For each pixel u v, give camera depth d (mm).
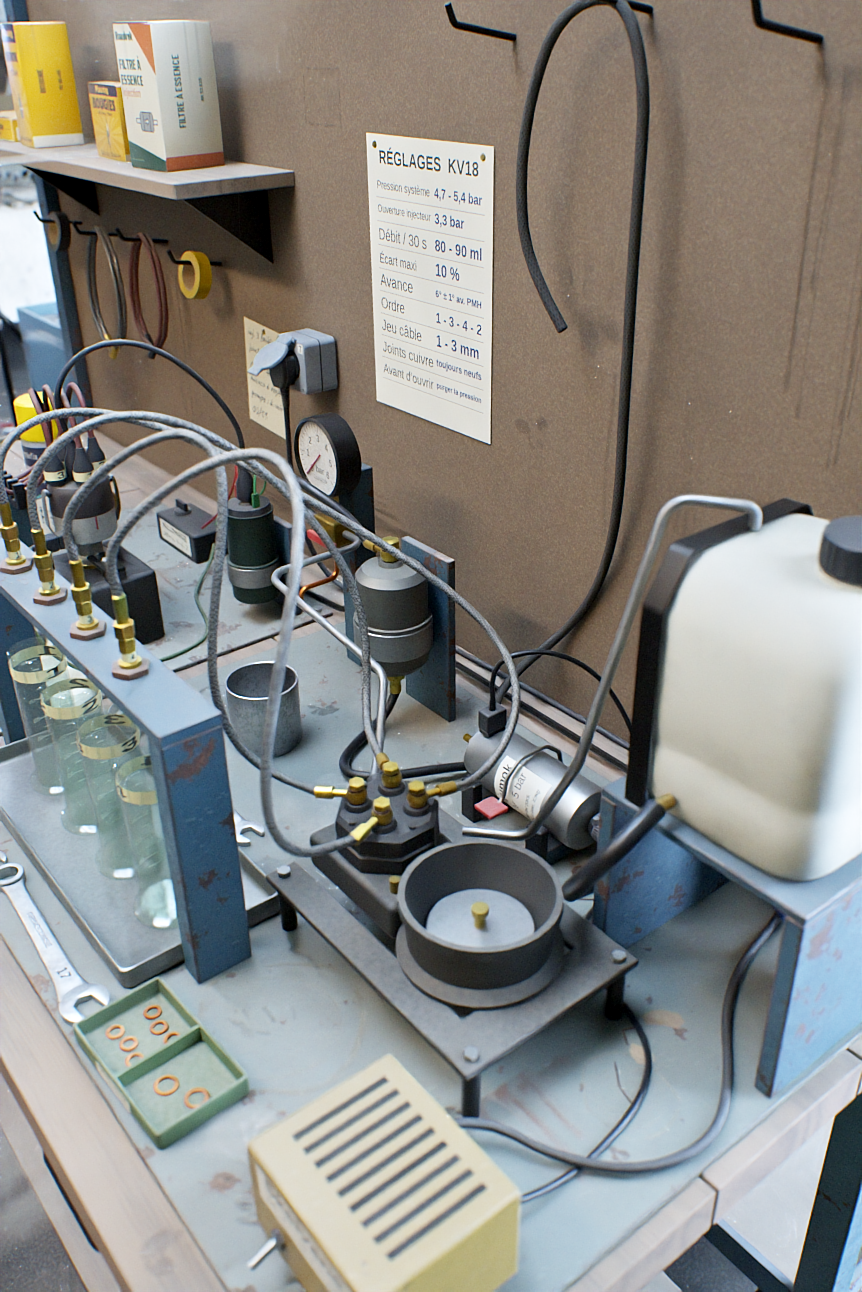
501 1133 762
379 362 1340
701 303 945
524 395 1157
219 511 829
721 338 941
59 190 1932
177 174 1345
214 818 847
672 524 1051
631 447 1061
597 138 977
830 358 866
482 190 1108
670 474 1033
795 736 686
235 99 1409
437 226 1178
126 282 1835
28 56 1588
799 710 677
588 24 946
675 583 733
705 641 718
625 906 900
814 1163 1535
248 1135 783
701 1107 796
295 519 726
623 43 925
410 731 1215
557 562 1200
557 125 1008
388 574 1122
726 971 906
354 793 894
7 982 920
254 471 1020
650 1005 877
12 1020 885
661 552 1074
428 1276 618
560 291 1070
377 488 1434
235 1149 774
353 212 1289
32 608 962
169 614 1464
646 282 985
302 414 1524
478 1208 641
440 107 1120
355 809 897
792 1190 1501
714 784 754
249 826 1071
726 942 934
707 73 872
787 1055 786
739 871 754
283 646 726
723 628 707
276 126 1356
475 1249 640
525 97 1027
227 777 839
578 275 1045
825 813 709
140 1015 875
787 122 832
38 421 982
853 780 700
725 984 895
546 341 1107
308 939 947
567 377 1099
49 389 1319
